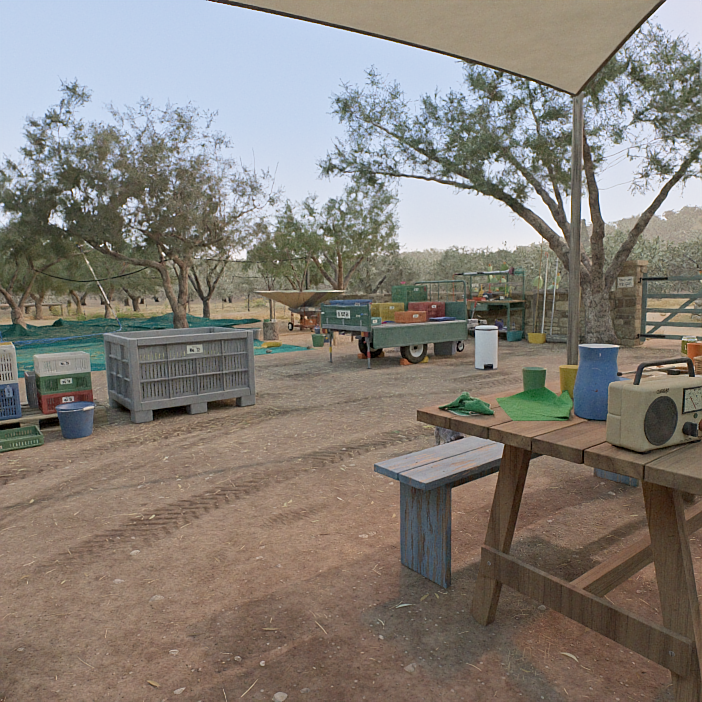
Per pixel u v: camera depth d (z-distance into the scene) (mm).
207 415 4907
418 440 3935
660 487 1239
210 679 1519
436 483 1859
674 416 1137
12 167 12037
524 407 1593
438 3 2363
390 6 2354
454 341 9007
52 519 2650
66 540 2414
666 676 1478
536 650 1610
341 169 9895
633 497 2767
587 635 1672
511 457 1589
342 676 1522
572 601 1433
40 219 12286
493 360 7284
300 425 4463
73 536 2455
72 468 3449
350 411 4943
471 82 10801
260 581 2043
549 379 6419
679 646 1209
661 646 1243
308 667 1563
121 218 11956
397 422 4489
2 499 2930
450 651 1618
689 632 1210
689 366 1196
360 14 2412
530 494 2848
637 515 2539
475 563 2141
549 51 3092
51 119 12163
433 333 8096
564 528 2430
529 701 1407
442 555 1959
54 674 1544
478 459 2063
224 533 2466
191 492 2992
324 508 2731
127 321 23744
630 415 1123
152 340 4646
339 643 1668
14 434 4258
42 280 18511
